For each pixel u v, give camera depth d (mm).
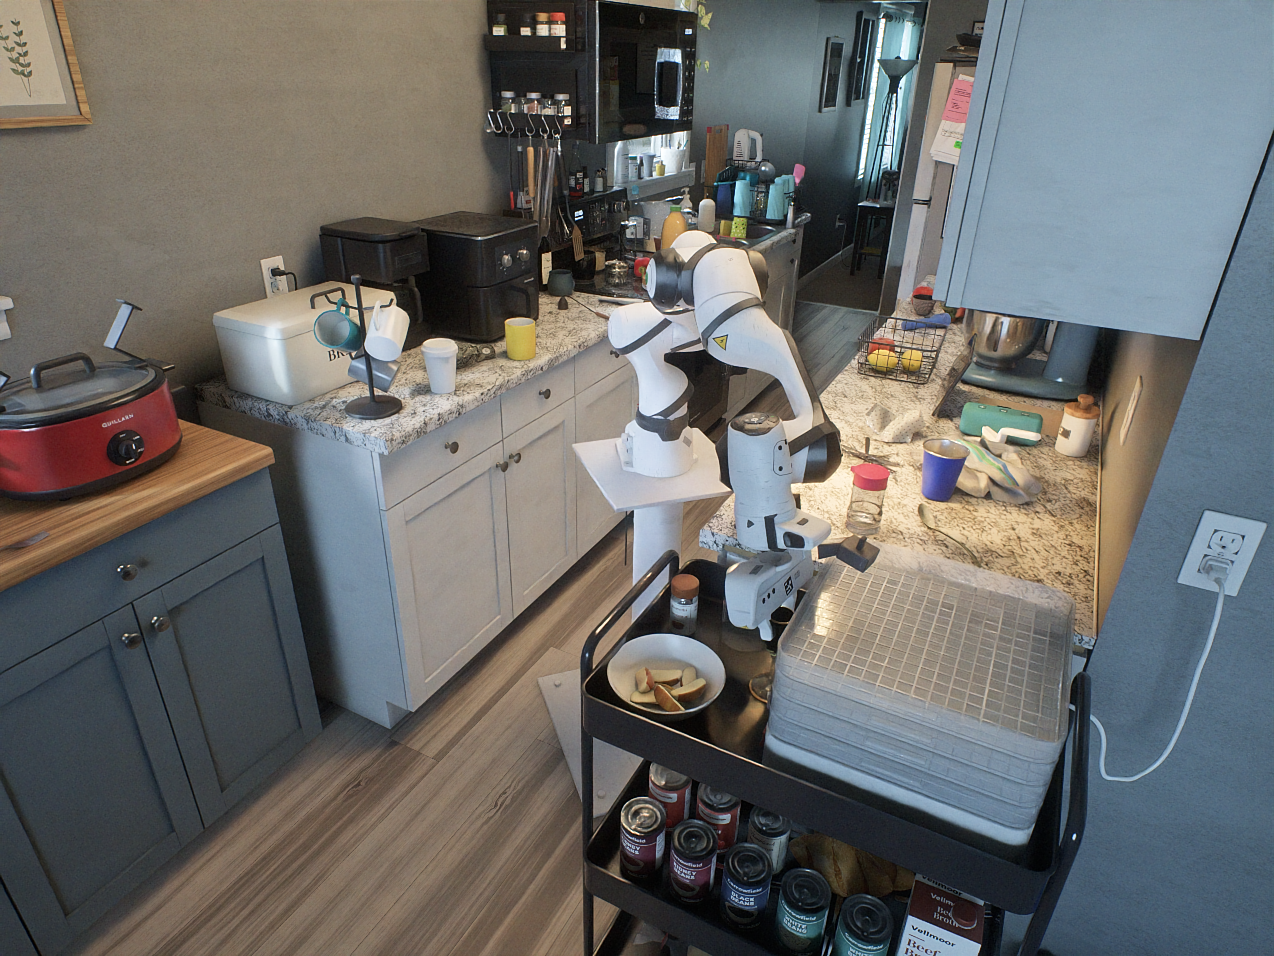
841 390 2100
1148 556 1125
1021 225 1051
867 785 1007
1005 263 1077
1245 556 1063
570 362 2464
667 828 1428
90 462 1490
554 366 2387
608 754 2164
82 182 1707
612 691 1249
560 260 3227
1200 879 1281
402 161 2491
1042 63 972
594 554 3055
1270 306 950
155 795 1707
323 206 2268
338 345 1786
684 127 3193
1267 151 912
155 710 1651
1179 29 902
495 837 1942
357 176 2350
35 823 1489
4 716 1395
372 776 2098
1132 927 1375
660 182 4011
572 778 2106
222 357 1973
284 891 1806
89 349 1798
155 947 1688
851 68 6556
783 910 1219
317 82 2158
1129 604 1163
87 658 1504
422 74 2481
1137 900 1350
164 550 1585
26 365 1693
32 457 1435
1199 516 1075
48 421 1425
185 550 1627
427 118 2542
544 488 2516
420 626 2110
